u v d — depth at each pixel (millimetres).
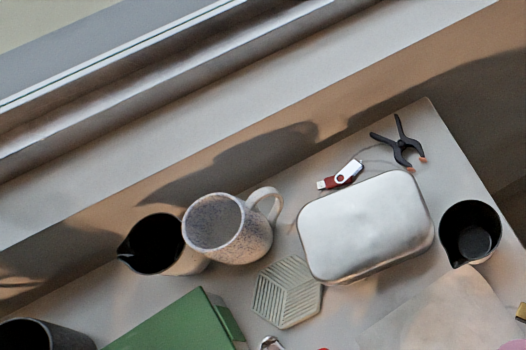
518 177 1430
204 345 627
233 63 678
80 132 640
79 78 615
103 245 710
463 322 683
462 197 741
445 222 658
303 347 676
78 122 627
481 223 710
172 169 658
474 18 733
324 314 689
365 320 686
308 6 679
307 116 715
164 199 699
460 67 818
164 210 718
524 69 936
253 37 664
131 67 640
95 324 687
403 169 756
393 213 674
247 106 674
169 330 633
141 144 657
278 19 673
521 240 1488
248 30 667
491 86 923
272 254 716
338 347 675
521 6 770
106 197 634
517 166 1351
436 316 686
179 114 670
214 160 687
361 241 663
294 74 689
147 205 690
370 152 765
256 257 684
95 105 633
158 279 706
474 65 835
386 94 772
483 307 690
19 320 609
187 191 711
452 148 766
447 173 753
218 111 672
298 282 694
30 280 689
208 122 666
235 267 710
